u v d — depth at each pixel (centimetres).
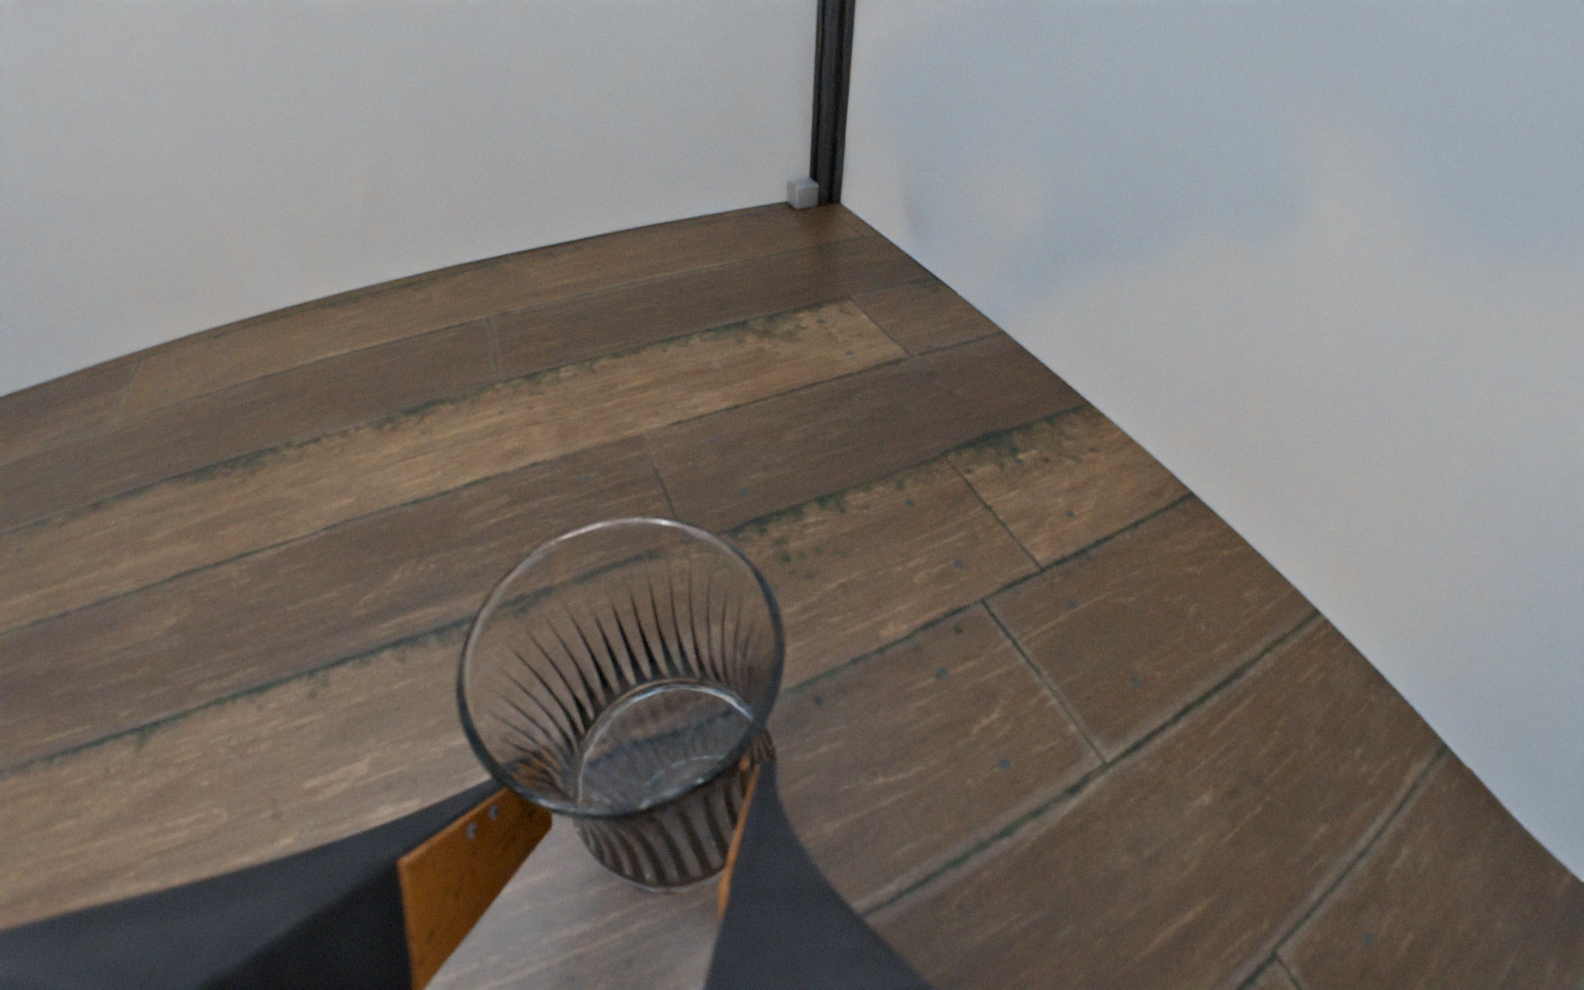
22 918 12.6
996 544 23.4
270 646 19.5
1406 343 16.1
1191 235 22.1
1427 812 15.5
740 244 40.8
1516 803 14.9
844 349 32.3
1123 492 25.4
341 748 17.2
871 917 14.8
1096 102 23.9
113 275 29.0
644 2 32.9
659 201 41.9
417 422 27.7
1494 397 14.0
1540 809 14.3
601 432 27.4
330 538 22.9
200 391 29.4
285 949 5.7
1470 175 13.0
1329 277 17.8
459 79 31.6
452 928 8.8
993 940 14.3
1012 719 18.5
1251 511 23.1
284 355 31.6
